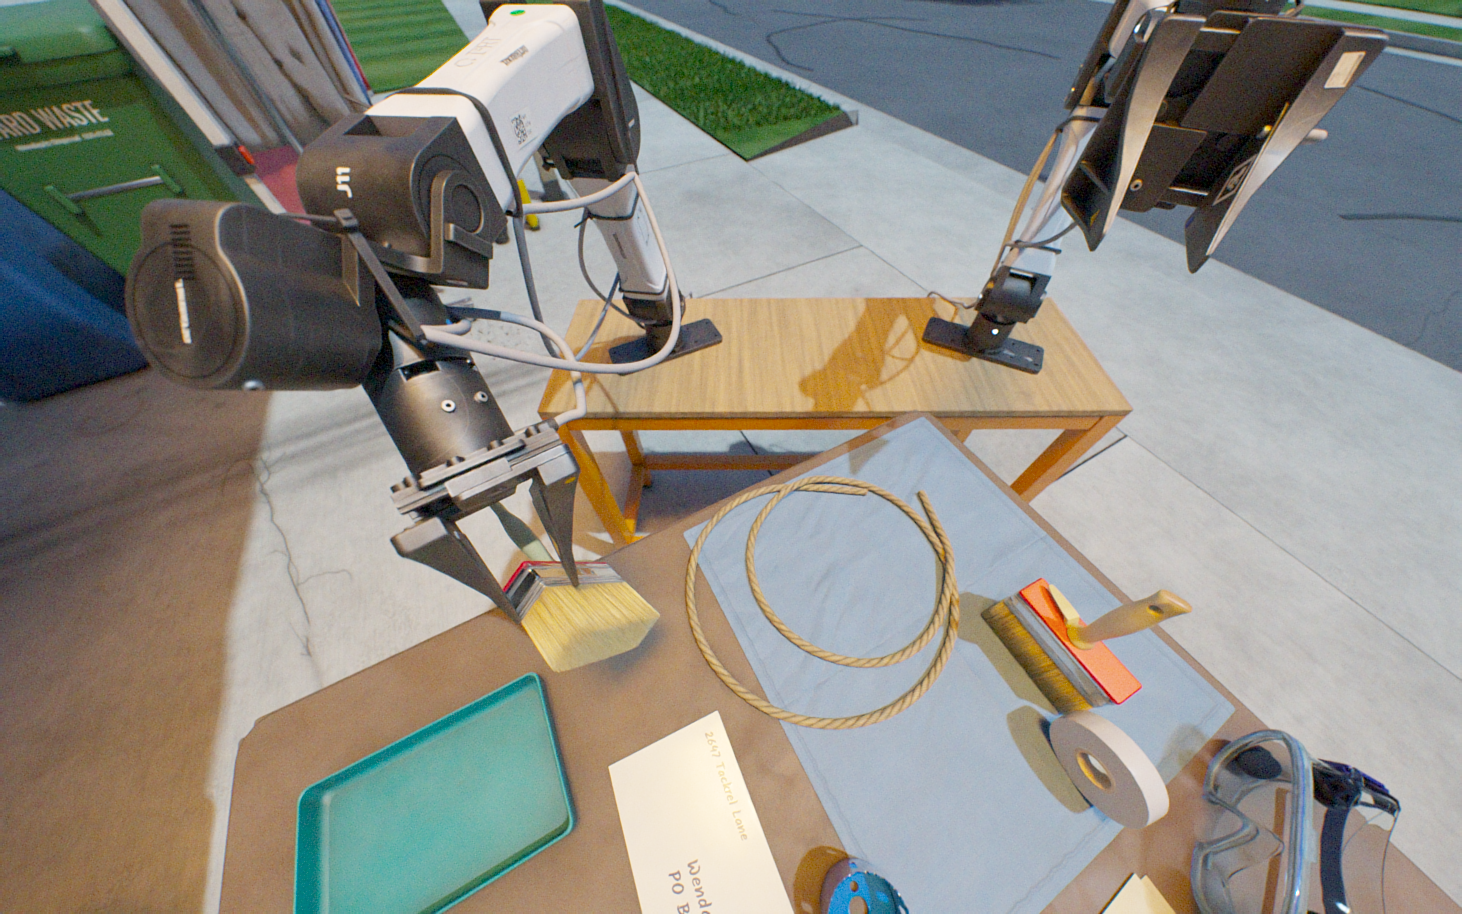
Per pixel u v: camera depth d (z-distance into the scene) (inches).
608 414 26.50
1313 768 11.79
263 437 59.21
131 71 46.89
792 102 140.22
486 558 48.38
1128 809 12.04
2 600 45.24
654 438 58.68
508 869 12.03
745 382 27.69
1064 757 13.94
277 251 6.34
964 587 17.81
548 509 9.80
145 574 47.17
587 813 13.54
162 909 31.12
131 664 41.51
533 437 8.88
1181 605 10.57
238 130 49.04
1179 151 10.85
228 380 5.98
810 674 15.91
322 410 62.23
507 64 10.35
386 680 15.84
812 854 12.94
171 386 65.52
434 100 9.03
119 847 33.20
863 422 27.19
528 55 10.94
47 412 62.36
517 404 62.67
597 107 14.45
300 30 47.01
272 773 14.10
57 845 33.15
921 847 12.98
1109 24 19.01
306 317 6.50
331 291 6.99
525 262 12.31
